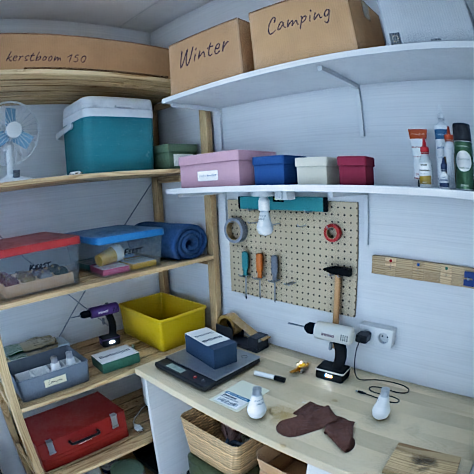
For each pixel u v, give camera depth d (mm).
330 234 1259
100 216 1761
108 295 1843
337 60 825
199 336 1419
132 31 1697
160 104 1756
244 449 1262
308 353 1433
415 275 1032
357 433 900
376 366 1206
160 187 1901
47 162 1539
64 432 1363
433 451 719
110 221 1801
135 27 1667
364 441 859
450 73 751
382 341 1150
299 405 1089
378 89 1004
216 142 1591
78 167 1361
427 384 1052
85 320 1769
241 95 1286
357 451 825
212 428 1591
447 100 836
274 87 1161
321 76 994
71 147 1379
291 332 1482
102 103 1297
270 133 1372
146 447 1960
